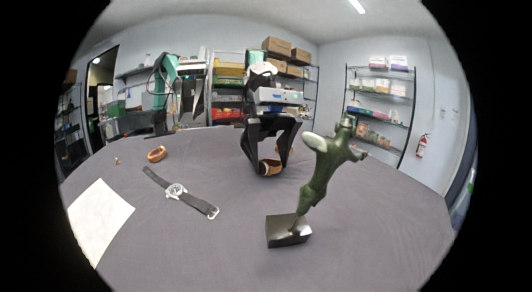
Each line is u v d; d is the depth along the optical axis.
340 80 1.990
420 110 0.669
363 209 0.155
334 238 0.115
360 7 0.468
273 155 0.370
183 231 0.110
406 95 0.849
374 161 0.351
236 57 1.685
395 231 0.083
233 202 0.182
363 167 0.308
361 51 1.323
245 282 0.065
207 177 0.237
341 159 0.074
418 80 0.551
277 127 0.254
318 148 0.079
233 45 1.565
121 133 1.094
